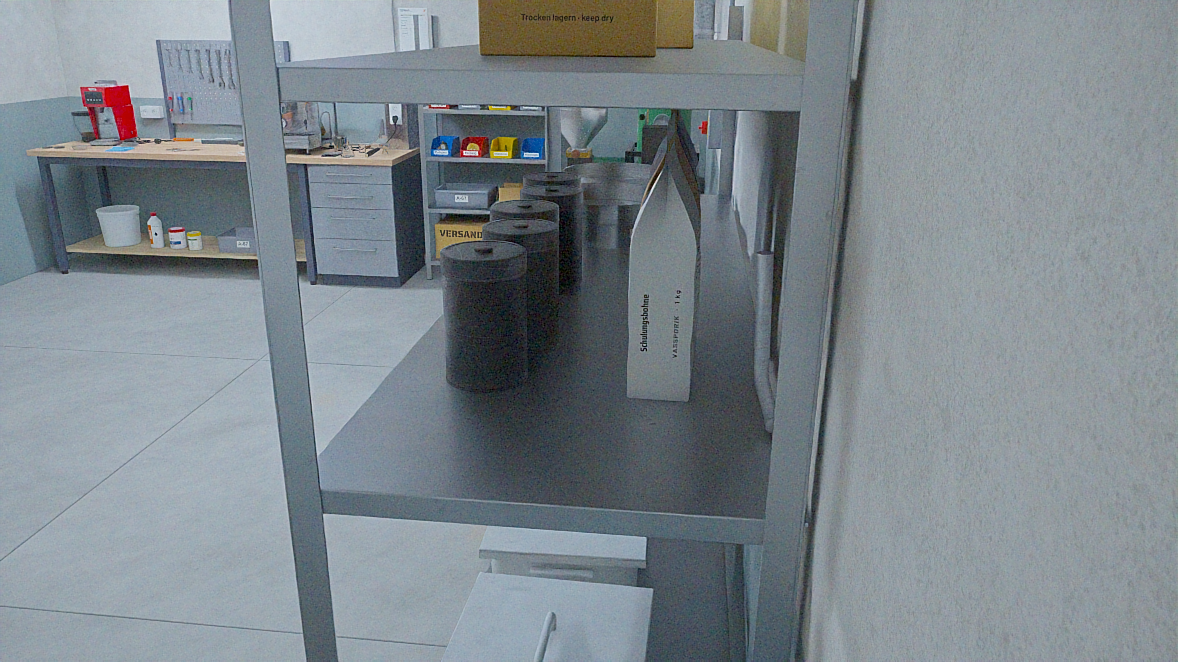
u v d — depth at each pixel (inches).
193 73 249.29
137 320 209.25
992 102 14.66
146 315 212.85
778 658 32.58
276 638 102.01
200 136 256.94
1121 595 9.74
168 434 151.91
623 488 32.91
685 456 35.39
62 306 218.91
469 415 38.89
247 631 103.12
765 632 32.27
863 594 22.59
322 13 241.18
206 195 262.81
